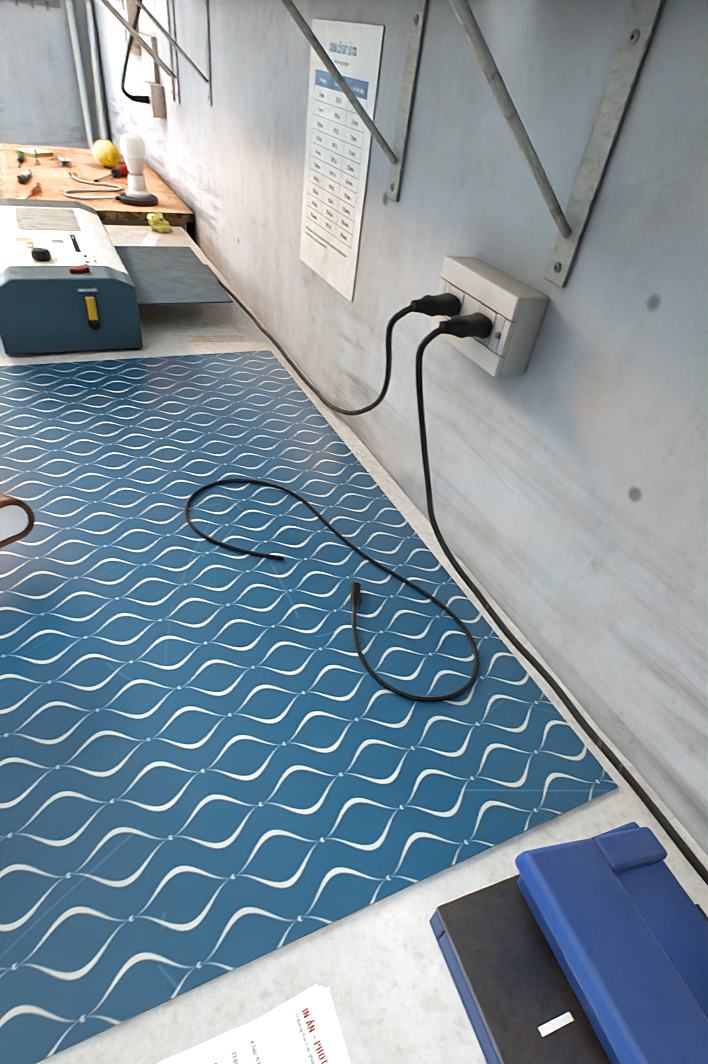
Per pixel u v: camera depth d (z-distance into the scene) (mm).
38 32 2303
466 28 341
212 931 338
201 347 944
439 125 586
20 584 518
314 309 956
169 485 653
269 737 435
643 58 386
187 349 932
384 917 355
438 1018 321
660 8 369
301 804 399
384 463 842
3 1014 300
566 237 464
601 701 542
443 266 568
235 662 482
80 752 409
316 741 437
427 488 606
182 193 1603
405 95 619
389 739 445
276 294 1102
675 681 464
